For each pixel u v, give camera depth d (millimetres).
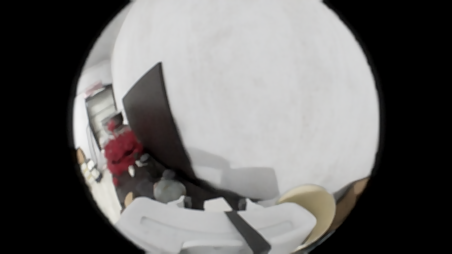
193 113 378
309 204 176
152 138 647
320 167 232
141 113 607
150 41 343
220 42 234
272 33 172
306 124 220
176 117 438
